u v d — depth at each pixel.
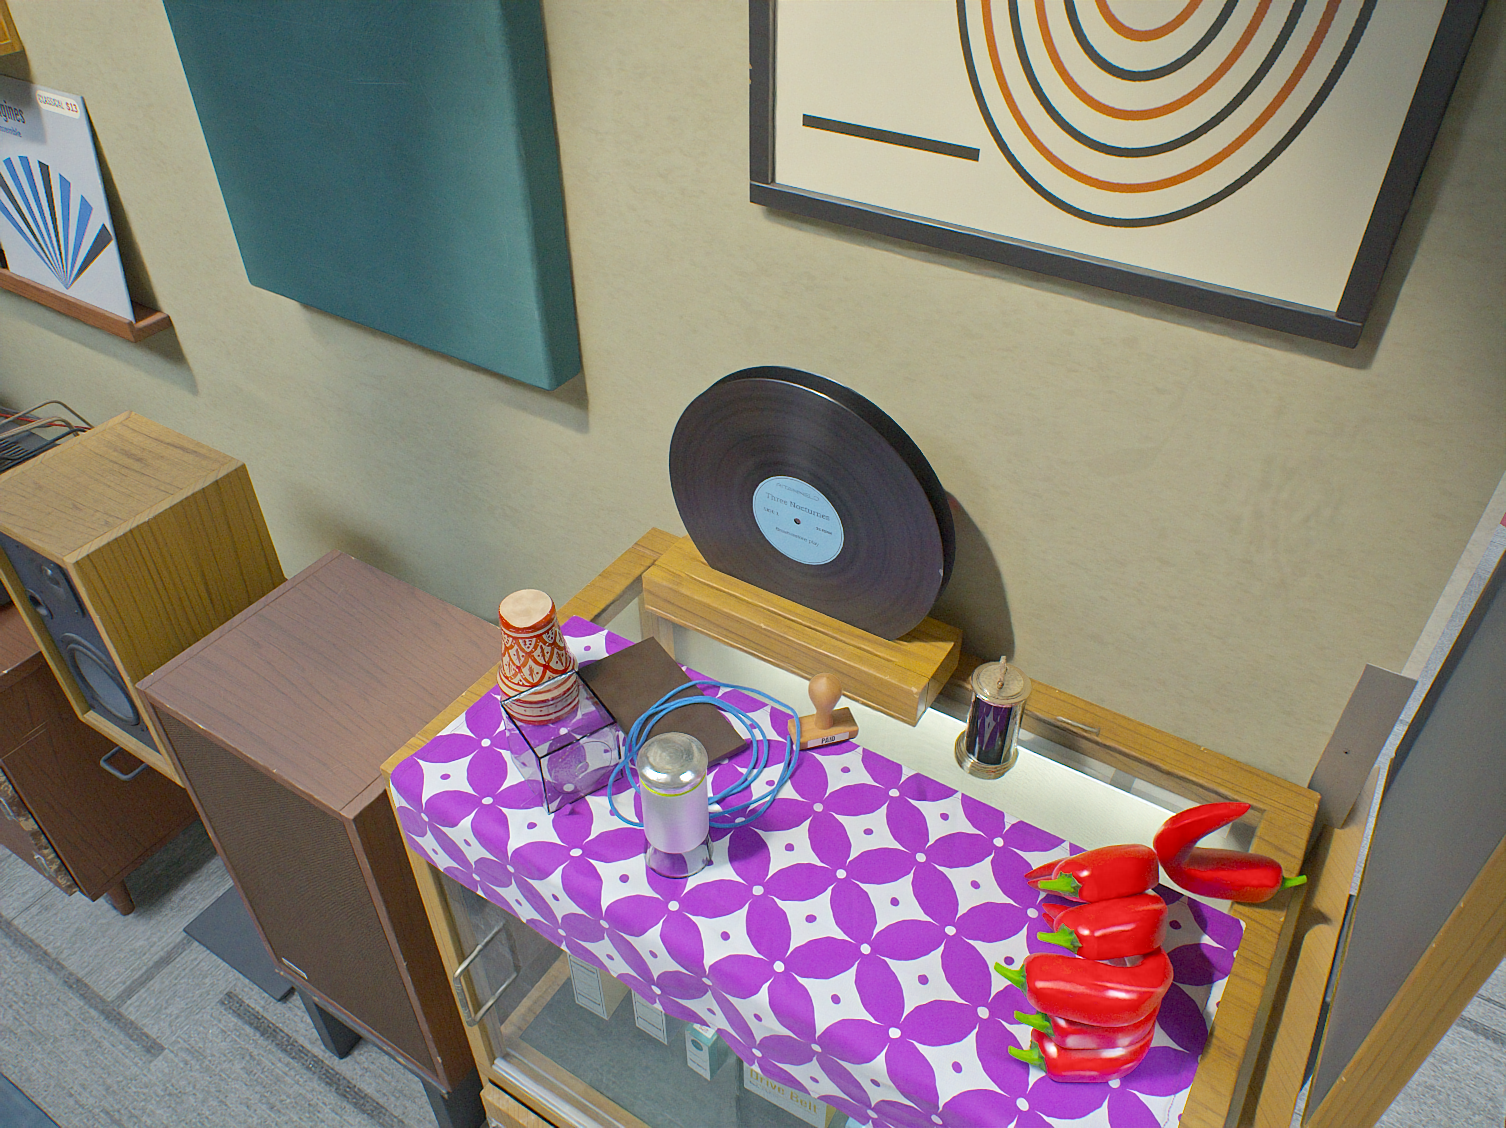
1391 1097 0.715
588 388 1.261
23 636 1.651
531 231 1.102
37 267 1.729
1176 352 0.869
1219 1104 0.795
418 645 1.351
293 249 1.325
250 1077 1.770
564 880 0.941
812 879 0.939
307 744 1.230
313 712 1.267
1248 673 0.994
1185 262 0.820
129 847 1.901
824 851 0.961
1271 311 0.796
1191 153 0.777
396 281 1.253
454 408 1.419
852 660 1.071
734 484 1.083
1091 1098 0.798
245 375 1.656
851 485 1.000
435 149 1.107
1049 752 1.089
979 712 0.986
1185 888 0.918
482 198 1.109
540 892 0.967
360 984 1.483
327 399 1.570
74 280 1.688
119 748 1.597
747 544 1.124
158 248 1.593
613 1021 1.418
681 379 1.174
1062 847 0.963
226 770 1.291
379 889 1.234
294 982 1.657
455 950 1.204
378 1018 1.528
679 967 0.903
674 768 0.870
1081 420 0.946
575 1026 1.413
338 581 1.443
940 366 0.993
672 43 0.961
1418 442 0.808
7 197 1.689
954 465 1.044
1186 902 0.921
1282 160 0.749
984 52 0.815
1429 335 0.766
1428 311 0.758
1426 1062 1.785
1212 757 1.041
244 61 1.189
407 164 1.140
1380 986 0.726
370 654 1.339
